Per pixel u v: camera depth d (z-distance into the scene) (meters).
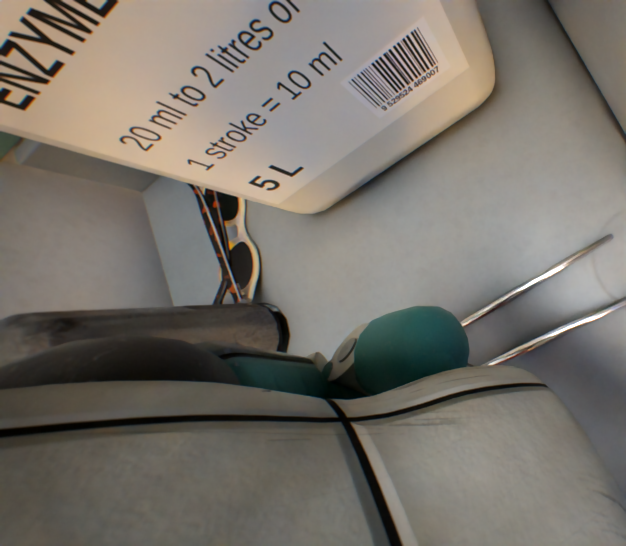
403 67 0.139
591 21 0.141
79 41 0.087
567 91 0.184
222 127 0.128
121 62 0.095
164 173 0.140
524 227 0.189
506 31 0.196
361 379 0.063
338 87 0.134
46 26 0.082
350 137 0.163
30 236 0.234
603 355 0.174
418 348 0.054
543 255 0.186
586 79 0.181
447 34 0.133
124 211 0.295
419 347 0.055
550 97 0.187
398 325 0.057
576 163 0.182
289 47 0.111
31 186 0.246
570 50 0.184
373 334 0.061
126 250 0.283
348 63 0.126
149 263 0.294
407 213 0.213
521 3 0.194
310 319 0.235
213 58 0.105
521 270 0.189
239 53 0.107
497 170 0.195
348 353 0.068
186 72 0.105
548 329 0.183
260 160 0.152
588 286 0.178
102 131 0.111
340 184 0.197
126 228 0.290
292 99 0.130
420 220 0.210
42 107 0.097
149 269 0.292
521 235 0.190
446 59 0.144
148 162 0.129
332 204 0.218
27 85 0.091
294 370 0.052
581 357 0.178
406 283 0.212
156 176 0.289
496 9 0.199
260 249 0.252
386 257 0.217
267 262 0.249
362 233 0.224
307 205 0.202
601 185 0.177
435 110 0.172
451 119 0.187
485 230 0.197
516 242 0.191
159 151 0.126
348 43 0.119
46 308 0.225
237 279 0.251
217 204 0.243
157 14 0.089
